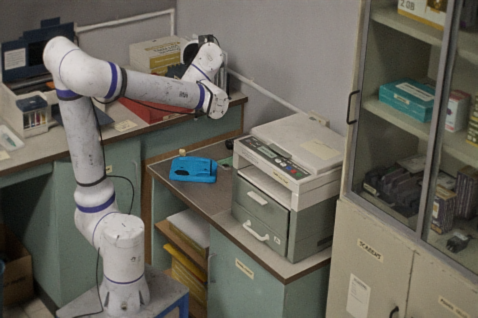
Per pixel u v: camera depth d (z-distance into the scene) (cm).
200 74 323.0
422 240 279.8
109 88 282.3
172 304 320.0
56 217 365.4
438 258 274.6
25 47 373.6
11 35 395.0
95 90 279.6
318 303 334.4
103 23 423.7
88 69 276.3
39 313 393.5
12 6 390.7
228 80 410.3
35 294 405.7
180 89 303.5
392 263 290.2
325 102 370.2
